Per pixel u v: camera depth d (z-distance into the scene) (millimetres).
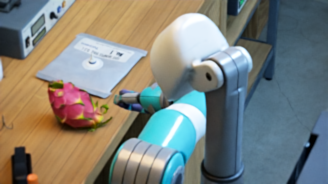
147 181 1189
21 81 1903
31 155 1717
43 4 1998
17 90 1879
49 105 1838
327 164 1269
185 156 1253
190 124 1274
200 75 1035
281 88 3344
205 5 2172
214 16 2359
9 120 1801
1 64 1953
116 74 1903
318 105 3262
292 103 3272
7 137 1759
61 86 1729
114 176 1203
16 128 1781
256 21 3405
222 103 1038
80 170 1682
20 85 1892
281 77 3398
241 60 1024
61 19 2092
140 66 1943
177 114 1274
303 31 3643
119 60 1941
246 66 1027
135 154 1205
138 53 1967
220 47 1060
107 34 2042
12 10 1978
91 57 1931
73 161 1702
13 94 1868
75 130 1774
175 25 1050
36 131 1773
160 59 1062
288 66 3454
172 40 1045
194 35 1050
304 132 3143
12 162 1690
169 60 1050
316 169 1261
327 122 1343
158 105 1525
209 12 2306
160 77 1069
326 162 1273
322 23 3689
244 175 2971
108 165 2204
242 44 3285
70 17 2099
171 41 1045
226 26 2724
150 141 1233
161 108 1517
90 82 1881
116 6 2135
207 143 1092
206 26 1060
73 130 1774
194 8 2126
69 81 1891
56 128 1780
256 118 3206
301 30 3649
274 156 3045
